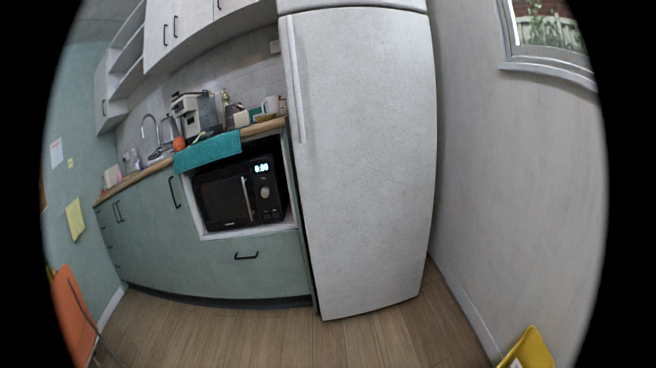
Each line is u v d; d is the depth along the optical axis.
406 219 0.738
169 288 0.933
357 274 0.810
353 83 0.567
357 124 0.610
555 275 0.175
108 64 0.538
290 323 0.959
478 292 0.642
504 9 0.259
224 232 0.840
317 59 0.537
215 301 1.063
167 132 0.865
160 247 0.821
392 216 0.728
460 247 0.826
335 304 0.866
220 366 0.698
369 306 0.891
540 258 0.268
